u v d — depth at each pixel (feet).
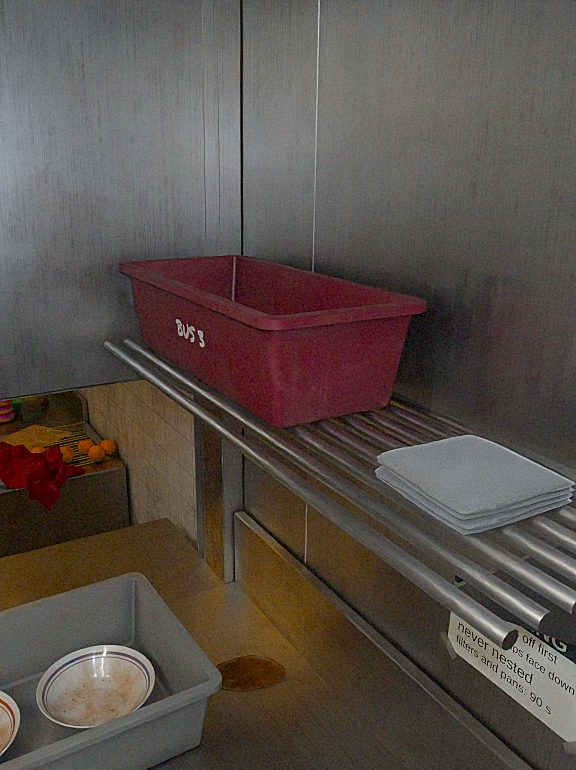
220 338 3.012
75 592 4.394
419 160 3.055
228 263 4.249
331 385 2.826
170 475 6.635
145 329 3.940
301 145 3.853
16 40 3.605
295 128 3.880
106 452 8.076
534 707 2.900
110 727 3.319
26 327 4.053
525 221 2.606
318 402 2.826
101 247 4.158
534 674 2.876
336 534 4.145
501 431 2.873
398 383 3.422
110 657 4.228
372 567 3.860
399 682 3.622
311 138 3.750
